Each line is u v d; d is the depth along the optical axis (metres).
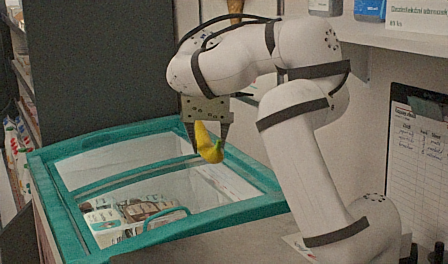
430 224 1.165
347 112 1.375
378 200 0.813
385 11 1.010
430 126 1.123
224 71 0.855
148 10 2.288
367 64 1.272
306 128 0.733
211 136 2.072
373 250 0.753
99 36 2.229
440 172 1.118
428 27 0.871
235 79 0.857
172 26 2.349
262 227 1.388
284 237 1.334
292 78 0.813
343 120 1.395
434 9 0.856
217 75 0.864
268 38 0.830
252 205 1.477
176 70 0.916
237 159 1.835
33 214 2.297
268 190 1.605
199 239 1.338
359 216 0.766
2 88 3.754
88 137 2.168
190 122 1.100
